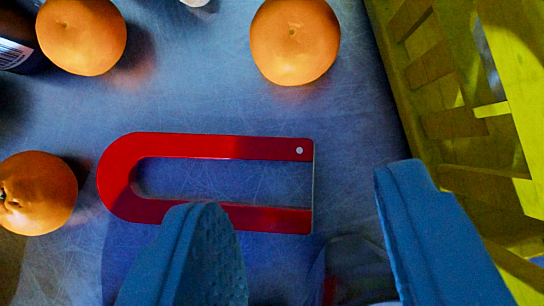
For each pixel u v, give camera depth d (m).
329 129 0.264
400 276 0.071
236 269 0.103
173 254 0.080
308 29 0.219
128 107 0.283
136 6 0.290
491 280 0.054
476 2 0.118
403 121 0.241
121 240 0.274
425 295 0.056
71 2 0.239
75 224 0.279
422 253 0.063
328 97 0.266
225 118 0.273
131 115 0.282
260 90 0.272
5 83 0.297
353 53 0.267
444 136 0.195
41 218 0.241
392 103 0.260
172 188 0.273
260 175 0.266
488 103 0.147
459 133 0.175
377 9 0.236
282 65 0.222
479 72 0.149
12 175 0.237
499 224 0.233
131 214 0.260
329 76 0.267
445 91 0.244
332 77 0.267
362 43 0.267
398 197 0.075
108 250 0.274
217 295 0.089
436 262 0.059
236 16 0.280
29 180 0.239
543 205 0.110
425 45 0.249
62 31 0.238
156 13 0.287
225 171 0.270
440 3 0.153
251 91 0.273
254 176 0.267
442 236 0.063
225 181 0.269
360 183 0.258
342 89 0.265
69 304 0.274
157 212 0.258
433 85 0.246
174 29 0.284
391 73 0.238
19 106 0.294
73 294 0.274
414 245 0.065
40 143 0.289
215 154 0.257
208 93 0.277
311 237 0.258
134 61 0.286
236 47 0.277
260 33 0.225
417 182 0.077
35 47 0.267
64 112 0.289
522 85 0.106
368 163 0.258
